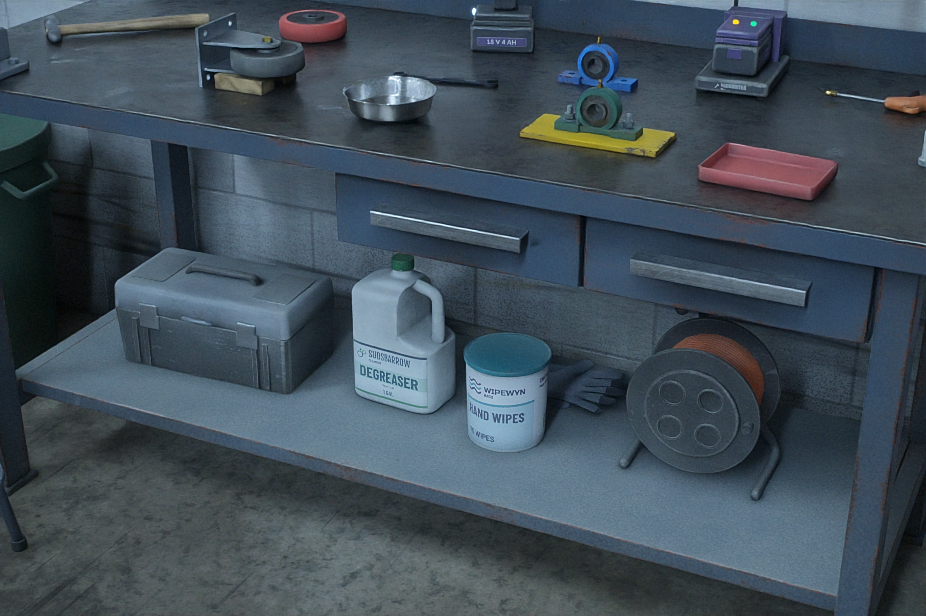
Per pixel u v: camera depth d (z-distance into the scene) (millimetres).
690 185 2021
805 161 2068
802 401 2860
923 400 2628
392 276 2699
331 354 2964
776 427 2708
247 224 3305
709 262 2034
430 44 2681
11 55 2616
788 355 2834
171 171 3202
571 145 2172
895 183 2027
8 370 2837
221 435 2698
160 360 2911
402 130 2236
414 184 2140
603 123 2181
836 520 2431
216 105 2350
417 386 2724
